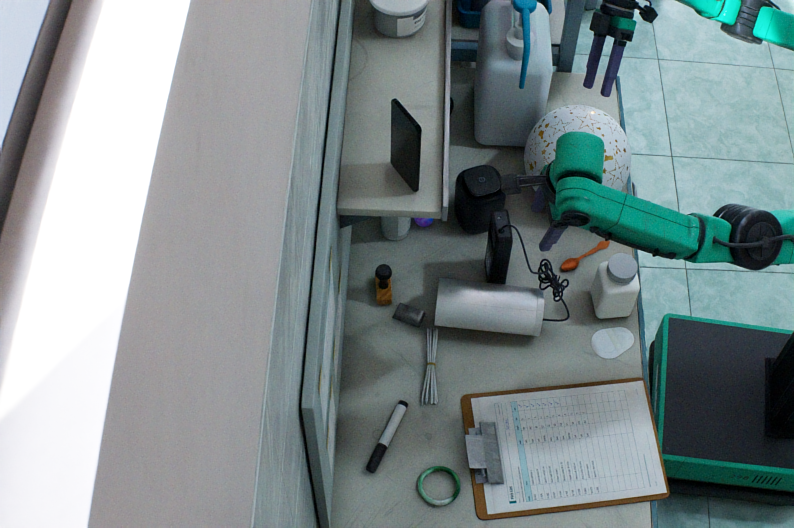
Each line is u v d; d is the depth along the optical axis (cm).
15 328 49.6
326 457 160.5
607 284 188.2
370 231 205.2
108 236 52.5
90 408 47.5
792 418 243.0
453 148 216.1
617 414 185.2
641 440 182.6
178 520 63.9
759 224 152.2
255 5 86.5
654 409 259.1
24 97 54.3
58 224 52.8
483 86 201.8
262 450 101.6
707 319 267.4
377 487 178.0
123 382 50.7
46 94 57.4
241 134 83.3
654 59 347.6
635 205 148.3
